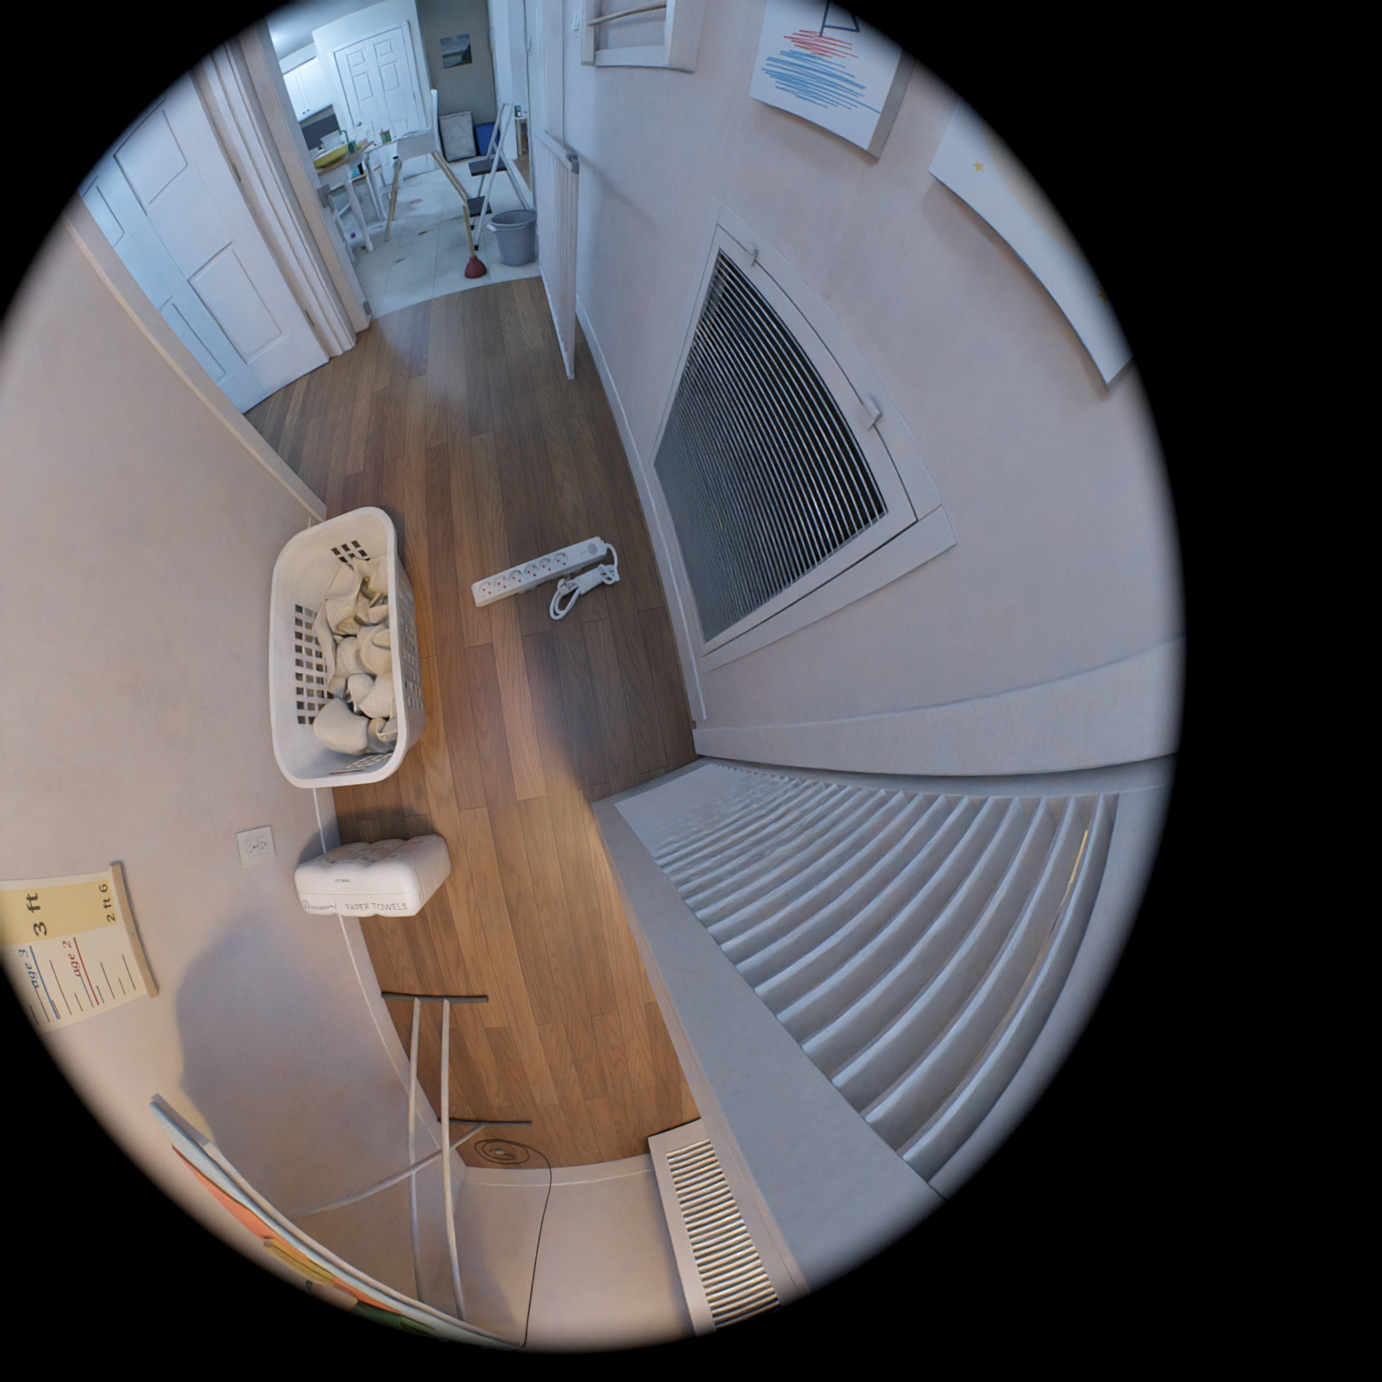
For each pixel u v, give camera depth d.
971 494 0.149
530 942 0.830
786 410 0.389
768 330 0.349
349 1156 0.263
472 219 1.453
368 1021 0.659
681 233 0.420
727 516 0.634
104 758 0.224
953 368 0.123
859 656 0.337
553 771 0.926
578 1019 0.773
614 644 0.989
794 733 0.473
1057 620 0.078
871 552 0.292
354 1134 0.333
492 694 0.965
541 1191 0.466
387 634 0.830
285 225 0.585
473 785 0.918
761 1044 0.106
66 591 0.168
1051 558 0.078
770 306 0.334
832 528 0.353
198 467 0.486
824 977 0.137
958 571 0.181
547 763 0.930
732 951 0.202
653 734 0.941
